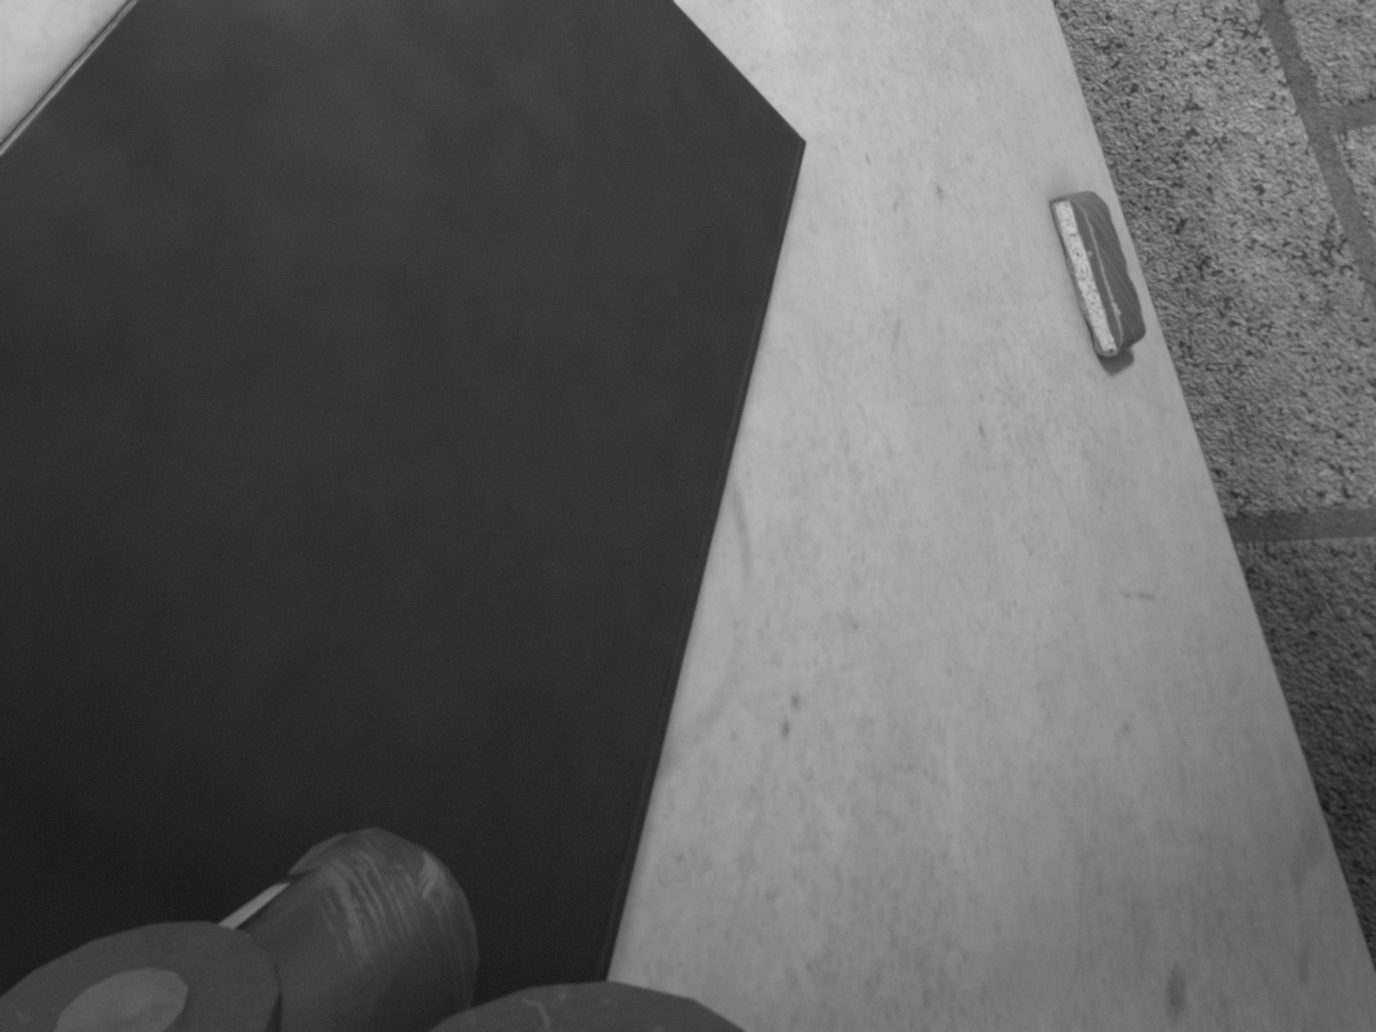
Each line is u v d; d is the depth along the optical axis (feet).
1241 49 2.371
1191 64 2.431
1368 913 2.167
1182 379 2.419
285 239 0.673
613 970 0.708
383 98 0.761
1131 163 2.502
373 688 0.622
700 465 0.865
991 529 1.198
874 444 1.095
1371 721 2.178
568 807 0.686
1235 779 1.420
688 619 0.805
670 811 0.779
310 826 0.575
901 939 0.901
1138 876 1.184
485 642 0.682
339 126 0.728
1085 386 1.480
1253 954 1.307
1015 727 1.111
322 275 0.683
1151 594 1.420
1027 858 1.055
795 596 0.943
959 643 1.089
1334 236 2.251
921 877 0.942
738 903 0.796
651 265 0.899
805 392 1.043
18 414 0.541
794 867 0.844
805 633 0.937
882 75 1.355
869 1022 0.848
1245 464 2.336
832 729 0.923
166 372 0.597
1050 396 1.398
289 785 0.574
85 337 0.574
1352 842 2.189
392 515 0.665
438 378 0.719
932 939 0.927
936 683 1.042
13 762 0.495
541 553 0.732
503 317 0.774
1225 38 2.391
